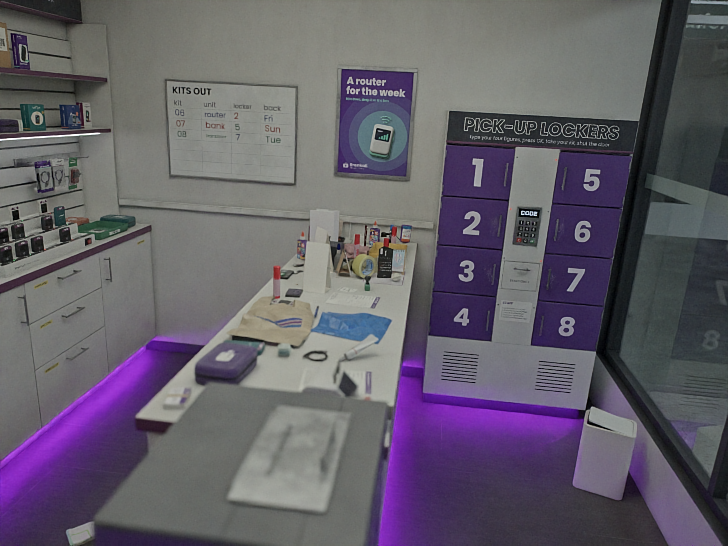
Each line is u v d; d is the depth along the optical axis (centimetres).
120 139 357.3
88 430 297.9
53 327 281.2
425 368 331.5
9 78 296.0
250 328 202.8
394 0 315.2
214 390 133.0
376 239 336.4
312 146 343.4
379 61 325.1
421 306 363.2
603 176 289.4
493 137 290.8
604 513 256.6
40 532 227.5
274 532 90.1
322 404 129.4
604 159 287.0
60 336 287.4
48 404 282.6
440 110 328.4
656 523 252.1
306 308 225.8
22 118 290.4
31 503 243.1
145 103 348.9
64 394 294.9
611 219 294.8
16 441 261.8
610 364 341.5
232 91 339.1
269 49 330.8
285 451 110.0
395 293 252.6
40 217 298.0
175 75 341.8
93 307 314.3
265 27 327.7
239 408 125.8
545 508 257.8
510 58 316.1
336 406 128.9
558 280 307.2
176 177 359.7
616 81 312.6
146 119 351.6
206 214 364.1
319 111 337.1
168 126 349.6
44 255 274.9
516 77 318.4
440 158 336.0
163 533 89.2
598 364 350.3
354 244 302.5
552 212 297.6
